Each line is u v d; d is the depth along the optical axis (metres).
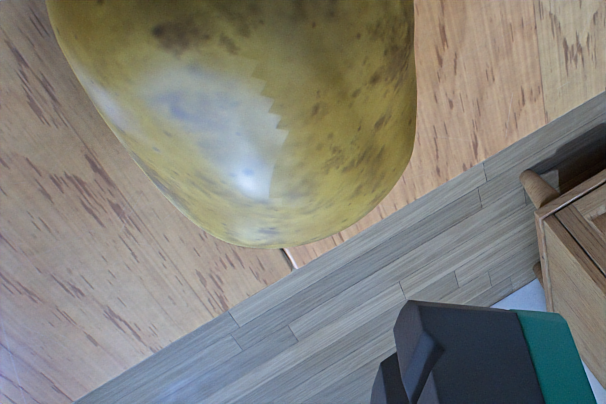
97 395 1.598
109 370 0.315
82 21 0.159
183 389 1.722
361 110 0.178
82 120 0.238
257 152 0.171
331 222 0.202
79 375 0.308
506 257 2.004
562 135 1.789
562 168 1.871
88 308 0.288
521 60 0.315
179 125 0.169
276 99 0.163
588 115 1.787
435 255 1.853
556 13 0.307
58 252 0.265
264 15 0.156
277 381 1.874
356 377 2.030
